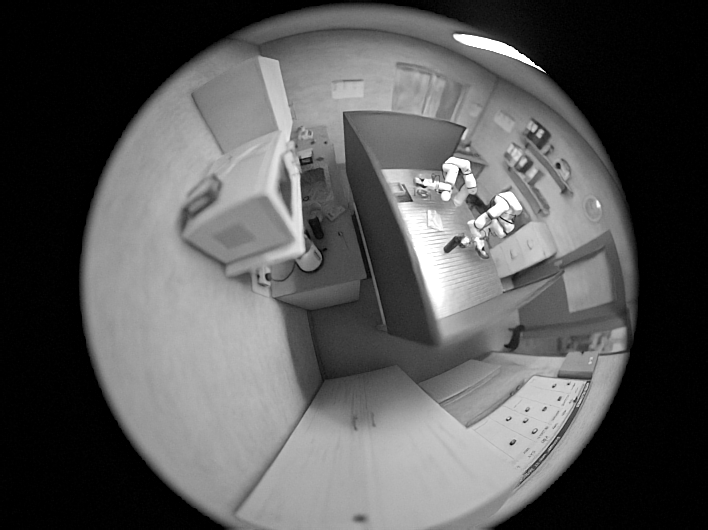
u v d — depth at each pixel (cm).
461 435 32.9
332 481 23.9
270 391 61.4
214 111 20.4
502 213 80.1
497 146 134.2
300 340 129.5
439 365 166.4
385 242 69.0
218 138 35.2
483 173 197.0
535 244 110.1
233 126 34.2
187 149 20.7
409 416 59.9
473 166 211.9
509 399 62.6
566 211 68.0
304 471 28.1
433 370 164.9
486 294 114.6
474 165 208.2
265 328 79.2
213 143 34.4
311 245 81.1
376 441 46.0
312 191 137.6
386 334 176.7
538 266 143.2
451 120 153.6
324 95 106.1
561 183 58.3
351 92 107.8
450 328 58.7
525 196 131.8
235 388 39.9
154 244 17.7
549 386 40.5
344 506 12.5
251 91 21.7
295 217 55.8
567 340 156.9
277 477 21.9
